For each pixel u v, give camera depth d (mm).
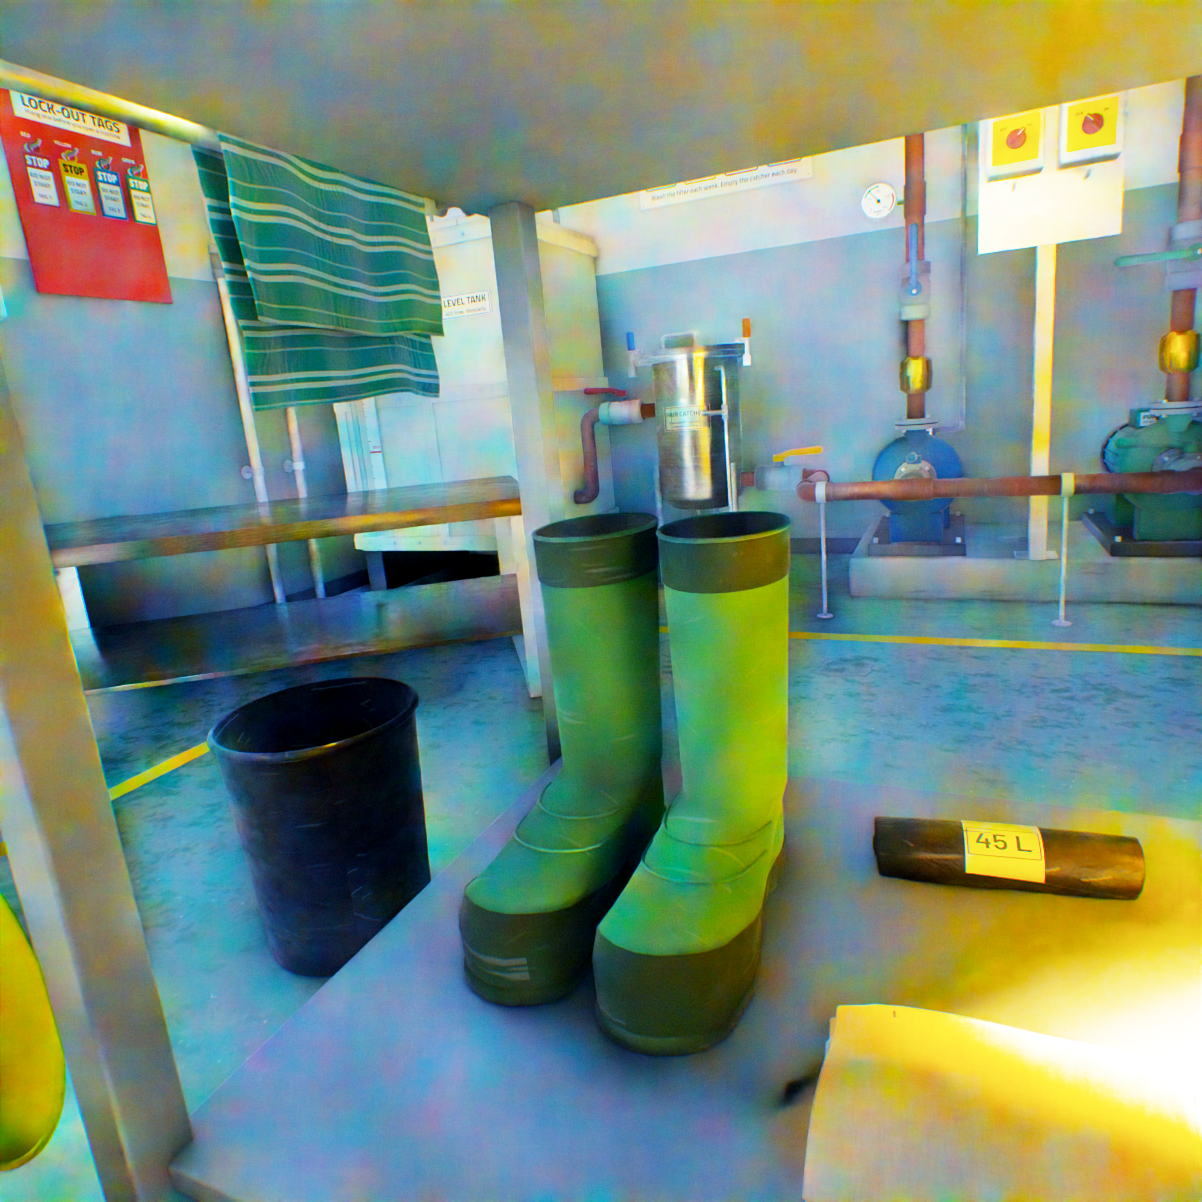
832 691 1586
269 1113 510
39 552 410
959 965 582
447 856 1117
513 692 1747
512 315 884
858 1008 490
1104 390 2397
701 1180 441
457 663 1987
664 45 506
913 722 1410
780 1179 437
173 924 1016
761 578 594
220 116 556
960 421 2538
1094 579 1979
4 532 394
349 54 480
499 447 2527
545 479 917
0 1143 599
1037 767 1211
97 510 2103
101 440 2111
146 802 1370
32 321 1950
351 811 850
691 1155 456
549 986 572
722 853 587
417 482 2696
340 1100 515
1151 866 674
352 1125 496
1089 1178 373
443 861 1106
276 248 682
